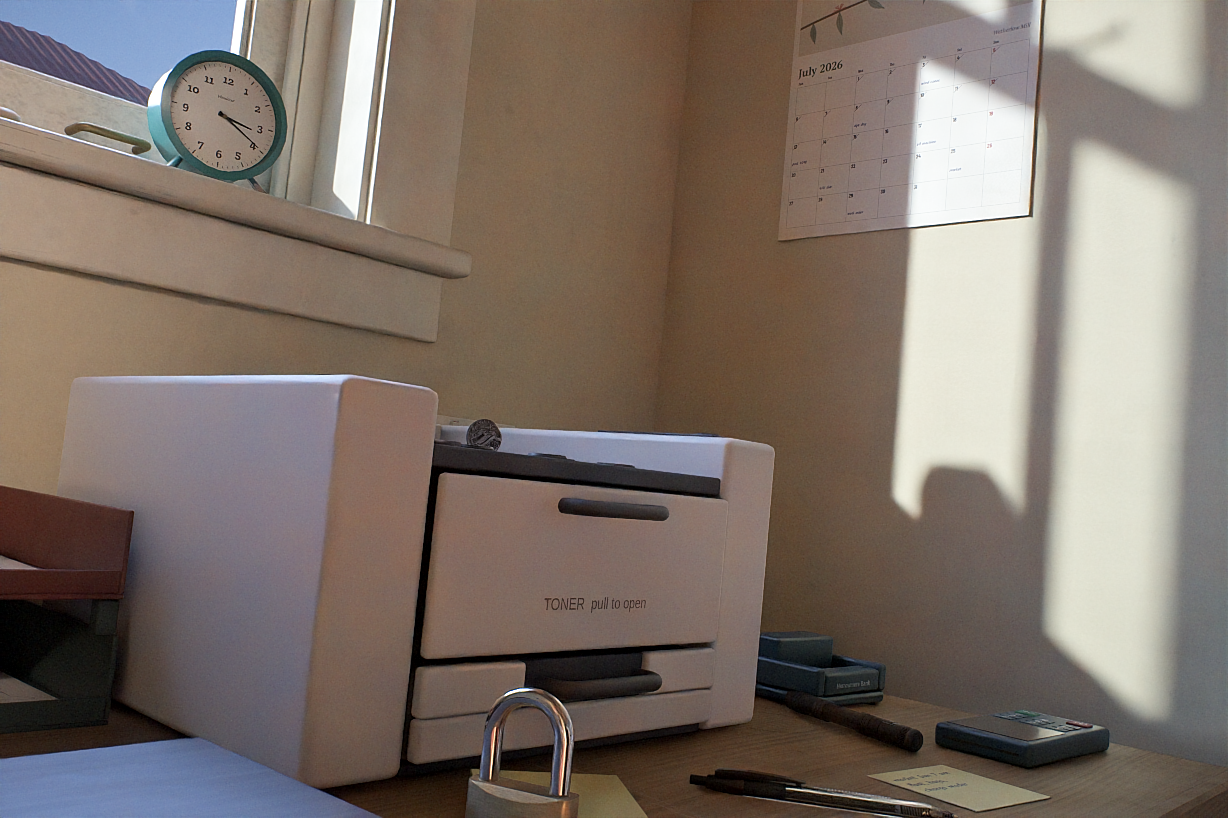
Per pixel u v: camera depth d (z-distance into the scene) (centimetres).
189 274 91.7
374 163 105.9
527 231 121.9
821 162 125.4
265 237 96.8
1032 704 102.2
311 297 100.3
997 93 111.6
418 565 54.3
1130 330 100.3
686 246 138.3
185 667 58.1
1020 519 105.1
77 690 62.8
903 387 115.3
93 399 70.7
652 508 63.0
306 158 111.3
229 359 96.0
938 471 111.5
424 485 54.4
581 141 127.9
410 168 108.6
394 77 106.7
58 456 85.5
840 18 126.0
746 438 128.3
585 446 82.1
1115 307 101.5
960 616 108.0
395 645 53.2
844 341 120.9
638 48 135.0
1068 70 107.2
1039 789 65.8
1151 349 98.8
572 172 126.9
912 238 116.7
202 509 58.9
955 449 110.5
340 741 51.0
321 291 101.1
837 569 118.0
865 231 120.4
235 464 57.1
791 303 126.3
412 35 108.4
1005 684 104.1
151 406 64.7
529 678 59.6
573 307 127.4
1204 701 92.4
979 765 70.9
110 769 44.5
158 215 89.6
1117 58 104.1
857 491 117.5
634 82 134.6
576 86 127.2
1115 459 99.8
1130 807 63.3
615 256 132.6
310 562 51.2
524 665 58.8
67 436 72.9
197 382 61.2
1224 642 91.9
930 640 109.8
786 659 88.8
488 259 117.7
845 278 121.8
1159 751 94.3
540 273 123.4
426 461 54.4
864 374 118.7
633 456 78.7
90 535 64.1
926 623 110.3
